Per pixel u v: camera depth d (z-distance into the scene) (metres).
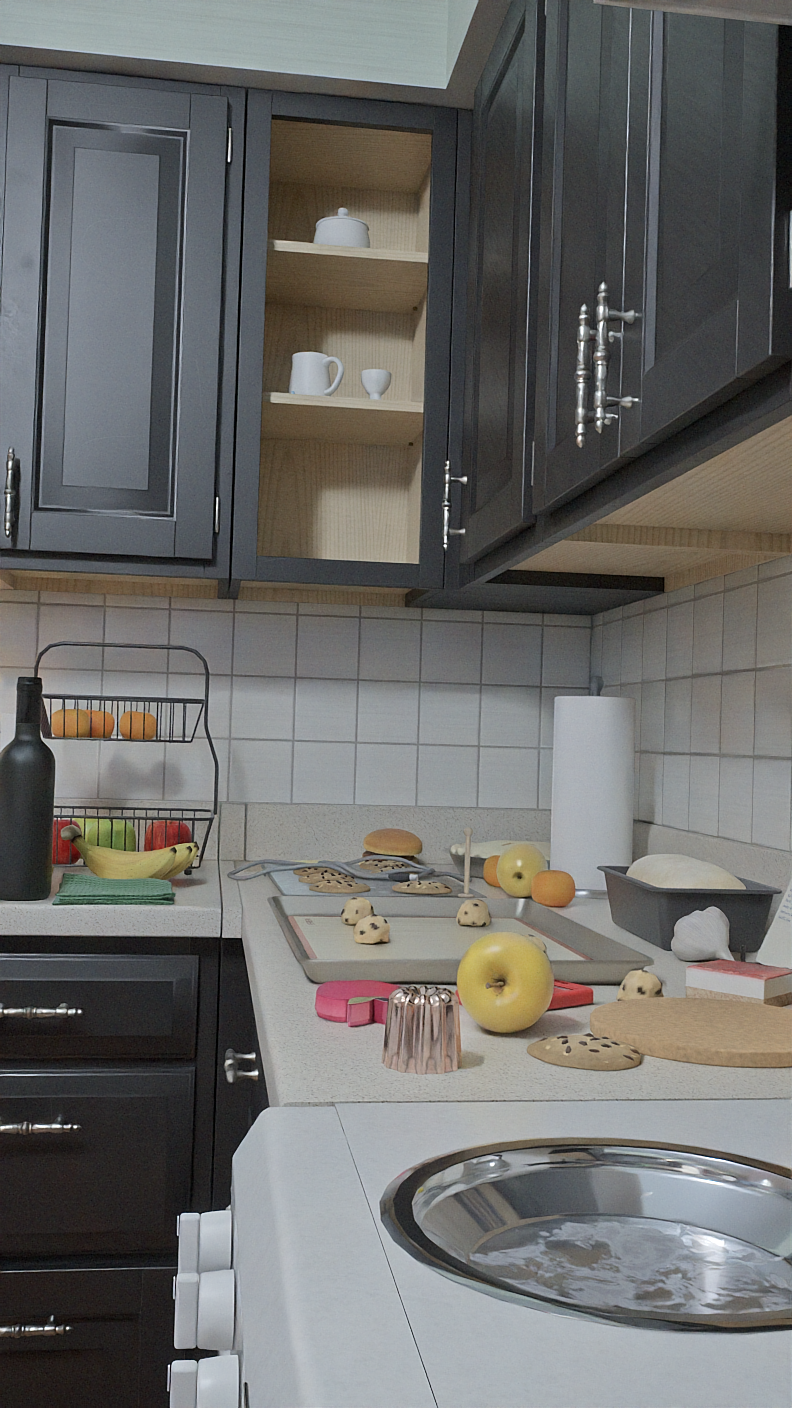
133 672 2.287
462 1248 0.641
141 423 1.978
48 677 2.265
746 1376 0.464
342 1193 0.640
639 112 1.168
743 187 0.927
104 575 2.203
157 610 2.294
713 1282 0.622
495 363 1.753
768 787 1.621
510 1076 0.871
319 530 2.330
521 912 1.638
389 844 2.174
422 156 2.215
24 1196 1.645
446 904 1.630
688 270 1.037
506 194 1.721
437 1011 0.874
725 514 1.449
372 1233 0.590
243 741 2.310
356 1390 0.448
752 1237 0.668
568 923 1.468
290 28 1.987
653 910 1.437
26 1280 1.644
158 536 1.977
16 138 1.959
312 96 2.044
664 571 1.936
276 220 2.331
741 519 1.478
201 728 2.300
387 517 2.348
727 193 0.968
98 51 1.946
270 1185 0.660
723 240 0.970
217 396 1.994
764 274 0.886
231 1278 0.643
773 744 1.611
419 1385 0.453
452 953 1.335
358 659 2.342
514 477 1.609
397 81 2.009
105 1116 1.661
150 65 1.976
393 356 2.355
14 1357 1.641
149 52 1.957
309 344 2.335
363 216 2.353
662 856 1.564
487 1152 0.704
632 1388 0.453
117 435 1.973
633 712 1.941
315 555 2.328
